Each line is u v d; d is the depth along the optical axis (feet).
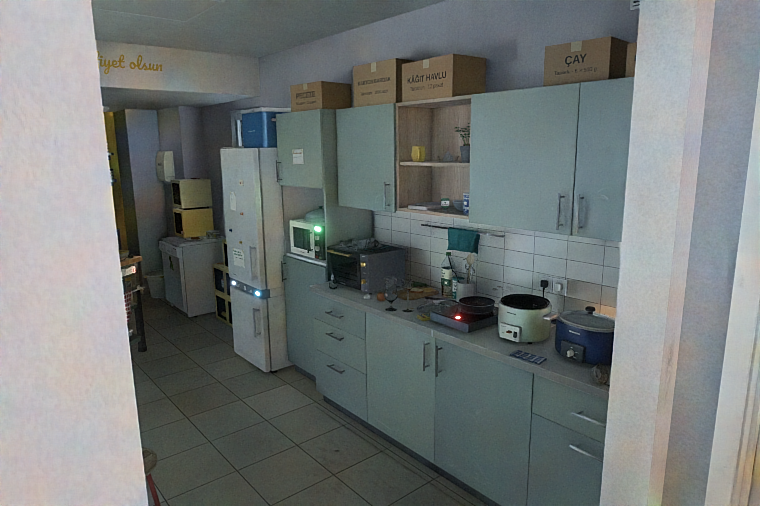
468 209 9.289
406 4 10.387
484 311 9.041
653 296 4.020
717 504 4.132
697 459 4.244
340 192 11.905
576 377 6.958
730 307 3.877
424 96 9.620
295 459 10.208
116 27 11.966
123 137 21.304
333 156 11.814
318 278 12.399
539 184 7.900
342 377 11.421
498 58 9.421
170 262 19.078
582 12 8.116
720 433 4.046
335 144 11.802
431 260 11.442
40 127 1.227
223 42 13.813
